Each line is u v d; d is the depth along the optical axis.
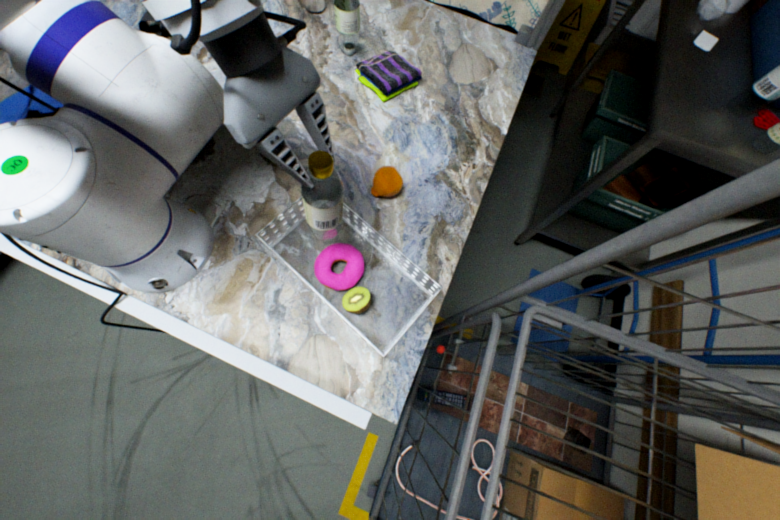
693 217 0.246
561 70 2.070
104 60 0.403
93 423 1.190
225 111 0.278
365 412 0.556
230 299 0.603
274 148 0.335
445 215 0.707
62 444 1.159
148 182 0.451
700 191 1.311
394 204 0.707
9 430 1.161
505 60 0.906
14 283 1.344
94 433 1.179
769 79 0.732
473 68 0.883
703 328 0.421
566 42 1.946
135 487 1.132
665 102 0.809
